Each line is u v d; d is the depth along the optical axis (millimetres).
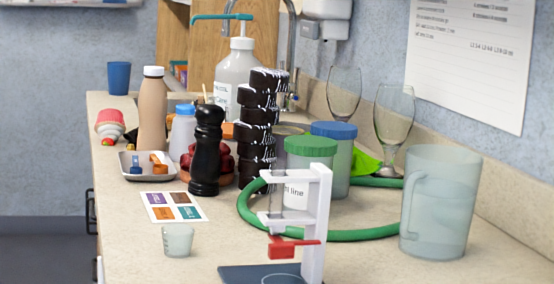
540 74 965
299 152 1007
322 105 1831
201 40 2242
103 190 1132
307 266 798
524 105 1001
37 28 3075
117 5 3061
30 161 3197
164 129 1372
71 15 3099
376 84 1549
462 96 1182
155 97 1337
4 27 3038
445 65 1240
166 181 1207
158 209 1047
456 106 1202
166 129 1489
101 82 3197
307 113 1928
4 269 2842
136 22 3175
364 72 1615
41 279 2783
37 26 3073
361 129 1578
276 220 762
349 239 957
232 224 1011
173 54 3159
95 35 3144
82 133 3227
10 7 3025
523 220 969
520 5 1005
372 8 1567
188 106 1329
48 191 3248
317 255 778
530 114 991
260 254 902
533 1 971
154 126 1351
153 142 1354
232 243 936
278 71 1156
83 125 3221
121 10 3147
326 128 1133
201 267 849
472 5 1143
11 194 3208
